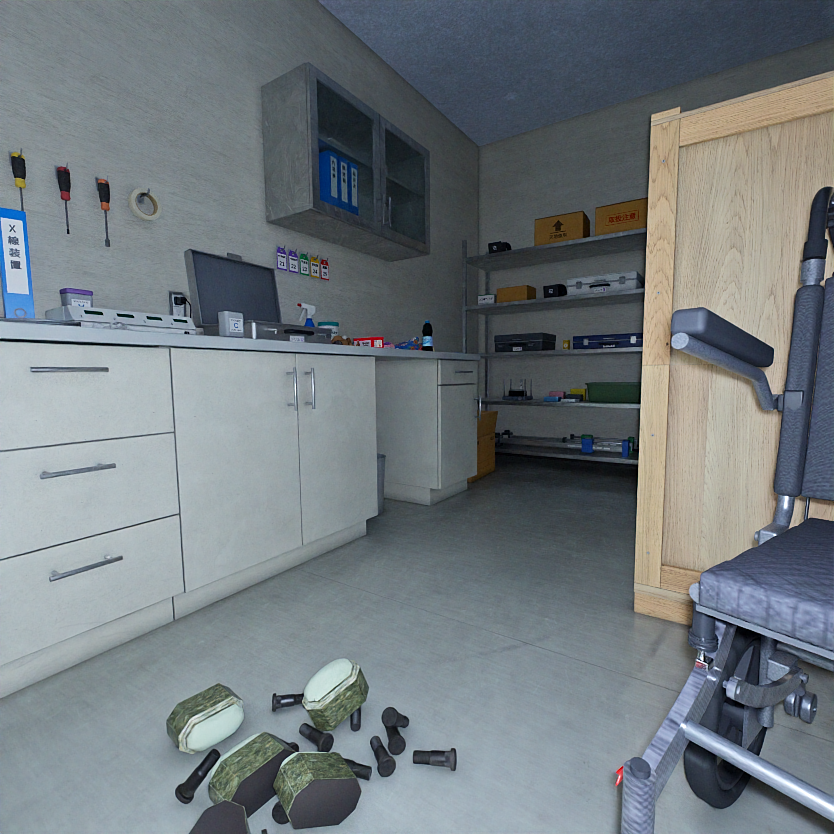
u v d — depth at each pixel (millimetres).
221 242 2071
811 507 1164
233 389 1449
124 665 1182
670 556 1351
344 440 1883
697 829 742
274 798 805
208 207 2012
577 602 1482
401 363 2619
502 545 1983
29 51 1485
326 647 1251
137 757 895
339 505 1876
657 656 1196
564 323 3790
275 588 1603
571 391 3609
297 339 1834
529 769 858
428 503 2602
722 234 1216
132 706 1034
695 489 1301
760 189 1165
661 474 1329
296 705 1032
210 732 891
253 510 1531
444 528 2210
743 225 1190
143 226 1795
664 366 1301
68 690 1089
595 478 3228
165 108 1843
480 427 3206
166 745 923
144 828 754
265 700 1049
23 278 1197
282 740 899
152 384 1244
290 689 1085
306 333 1819
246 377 1486
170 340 1258
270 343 1533
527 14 2580
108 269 1701
